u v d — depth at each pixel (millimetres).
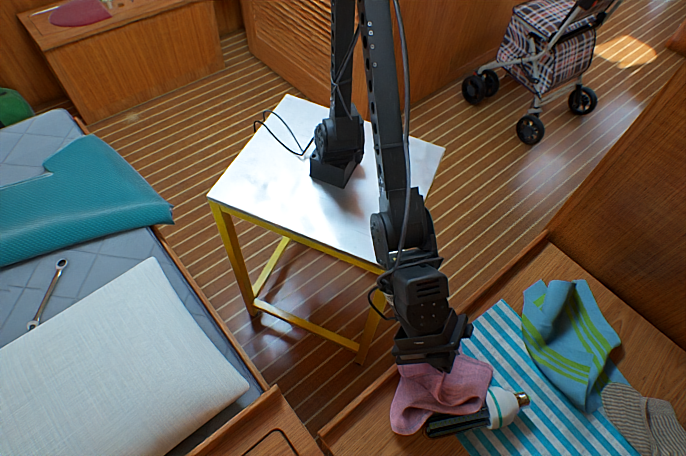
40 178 1096
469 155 2045
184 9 1931
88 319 781
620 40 2682
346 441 644
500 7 2146
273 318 1534
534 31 1849
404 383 688
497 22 2233
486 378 667
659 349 754
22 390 699
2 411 681
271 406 683
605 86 2409
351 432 651
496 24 2240
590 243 799
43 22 1739
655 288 741
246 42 2439
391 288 559
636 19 2836
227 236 1055
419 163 1018
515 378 707
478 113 2217
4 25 1761
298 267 1654
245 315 1534
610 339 736
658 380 723
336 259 1684
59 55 1723
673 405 701
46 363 725
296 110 1095
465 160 2025
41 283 947
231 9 2386
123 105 2055
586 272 834
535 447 650
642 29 2770
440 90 2303
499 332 750
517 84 2372
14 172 1115
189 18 1975
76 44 1737
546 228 865
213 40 2135
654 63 2564
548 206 1898
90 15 1768
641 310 788
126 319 787
